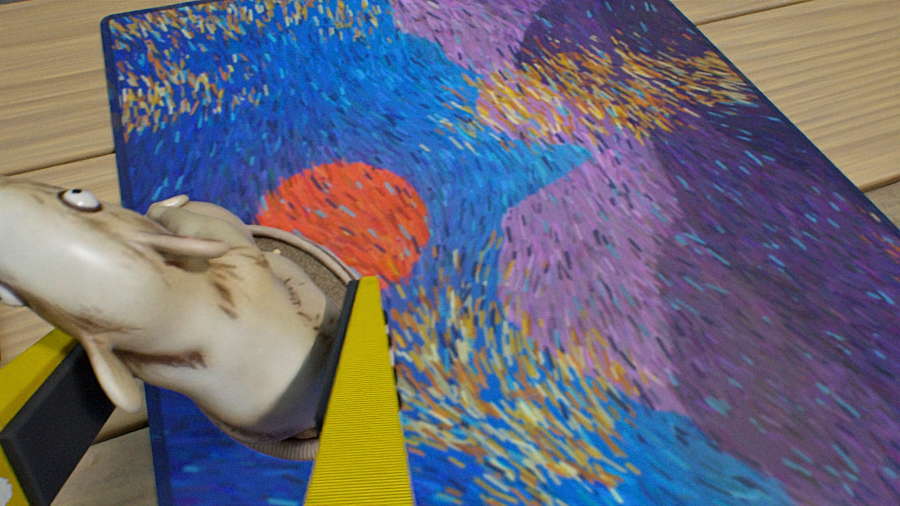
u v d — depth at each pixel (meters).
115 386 0.071
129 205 0.245
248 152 0.265
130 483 0.187
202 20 0.317
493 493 0.188
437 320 0.222
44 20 0.315
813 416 0.207
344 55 0.306
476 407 0.203
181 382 0.085
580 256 0.241
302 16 0.323
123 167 0.257
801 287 0.238
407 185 0.258
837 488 0.194
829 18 0.350
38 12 0.319
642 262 0.241
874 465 0.199
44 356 0.085
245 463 0.190
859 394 0.213
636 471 0.194
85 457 0.191
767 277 0.240
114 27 0.310
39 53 0.300
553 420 0.202
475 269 0.235
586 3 0.342
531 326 0.222
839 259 0.247
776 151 0.281
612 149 0.277
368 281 0.100
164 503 0.182
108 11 0.322
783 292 0.236
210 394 0.088
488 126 0.281
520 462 0.194
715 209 0.259
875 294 0.237
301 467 0.190
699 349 0.220
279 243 0.124
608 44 0.322
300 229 0.242
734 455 0.198
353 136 0.274
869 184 0.278
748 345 0.222
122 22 0.313
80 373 0.086
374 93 0.291
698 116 0.292
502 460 0.194
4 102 0.279
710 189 0.265
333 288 0.122
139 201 0.247
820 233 0.254
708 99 0.300
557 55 0.314
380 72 0.300
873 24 0.349
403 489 0.060
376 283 0.099
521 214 0.252
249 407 0.089
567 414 0.204
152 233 0.074
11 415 0.076
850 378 0.216
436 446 0.195
